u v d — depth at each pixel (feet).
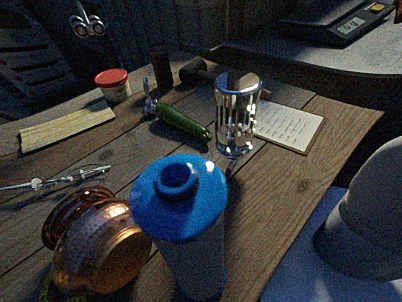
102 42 5.219
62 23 6.717
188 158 0.575
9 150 1.874
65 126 2.021
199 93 2.287
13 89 7.361
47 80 7.775
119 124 2.014
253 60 2.772
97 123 2.004
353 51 2.261
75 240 0.826
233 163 1.511
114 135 1.904
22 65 6.496
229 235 1.194
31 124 2.131
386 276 1.320
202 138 1.687
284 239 1.154
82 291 0.856
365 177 0.947
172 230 0.438
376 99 3.018
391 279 1.323
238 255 1.117
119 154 1.727
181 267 0.605
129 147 1.776
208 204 0.473
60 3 5.920
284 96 2.107
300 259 1.455
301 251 1.489
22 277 1.167
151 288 1.047
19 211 1.435
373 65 2.017
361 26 2.400
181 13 3.103
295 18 2.599
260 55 2.554
